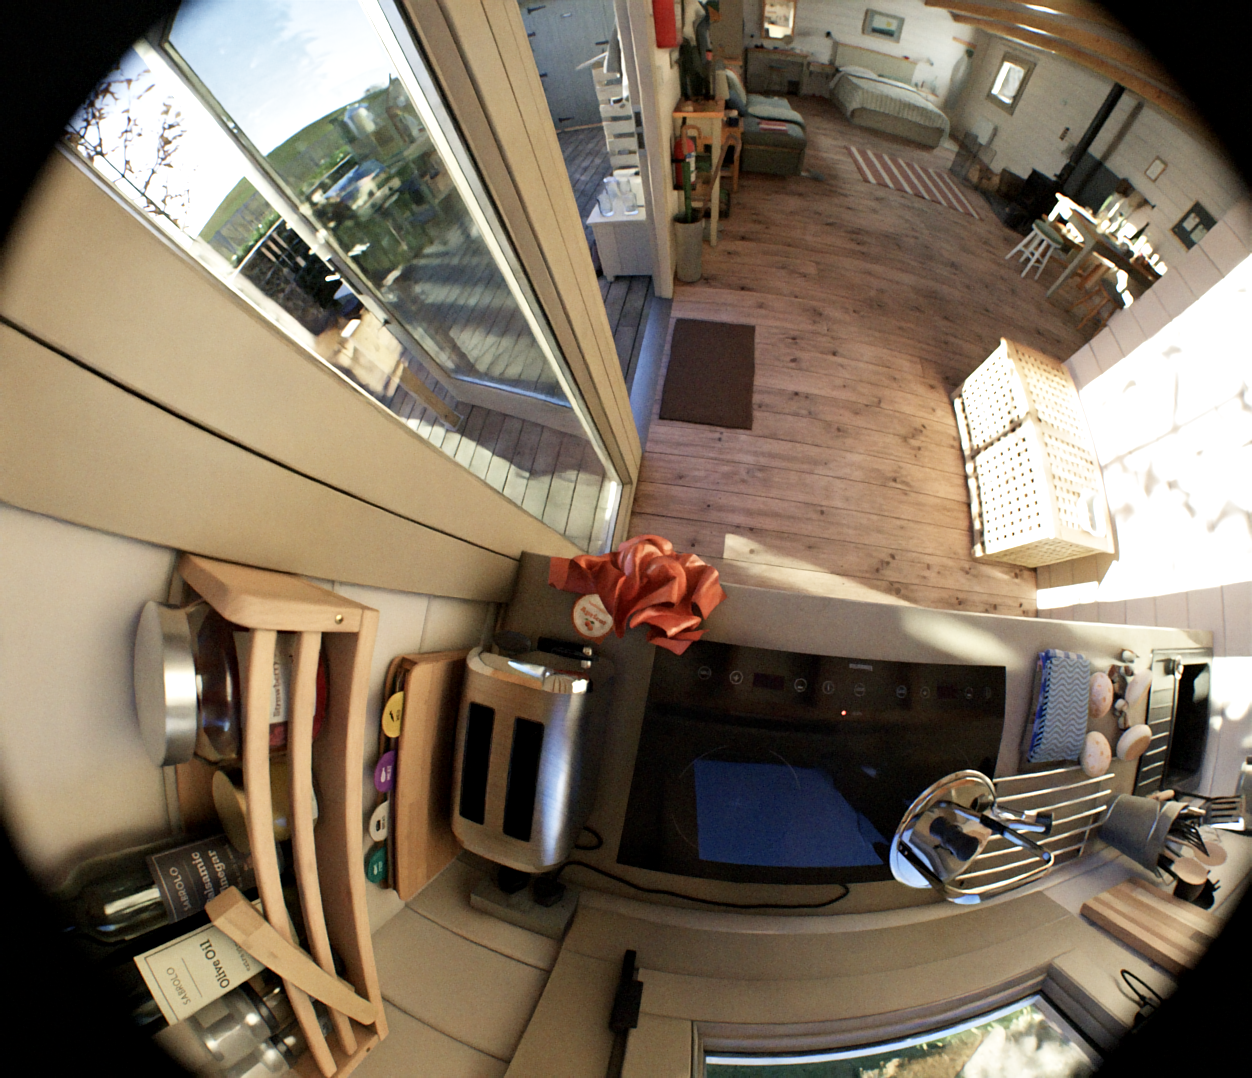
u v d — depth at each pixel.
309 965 0.067
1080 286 1.502
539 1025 0.157
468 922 0.292
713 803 0.390
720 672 0.440
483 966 0.227
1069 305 1.512
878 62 2.014
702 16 0.606
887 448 1.443
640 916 0.374
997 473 1.119
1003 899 0.260
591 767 0.401
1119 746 0.279
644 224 1.471
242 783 0.098
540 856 0.294
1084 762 0.297
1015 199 1.731
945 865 0.233
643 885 0.416
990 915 0.231
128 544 0.078
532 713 0.331
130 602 0.078
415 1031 0.110
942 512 1.335
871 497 1.401
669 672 0.447
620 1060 0.128
